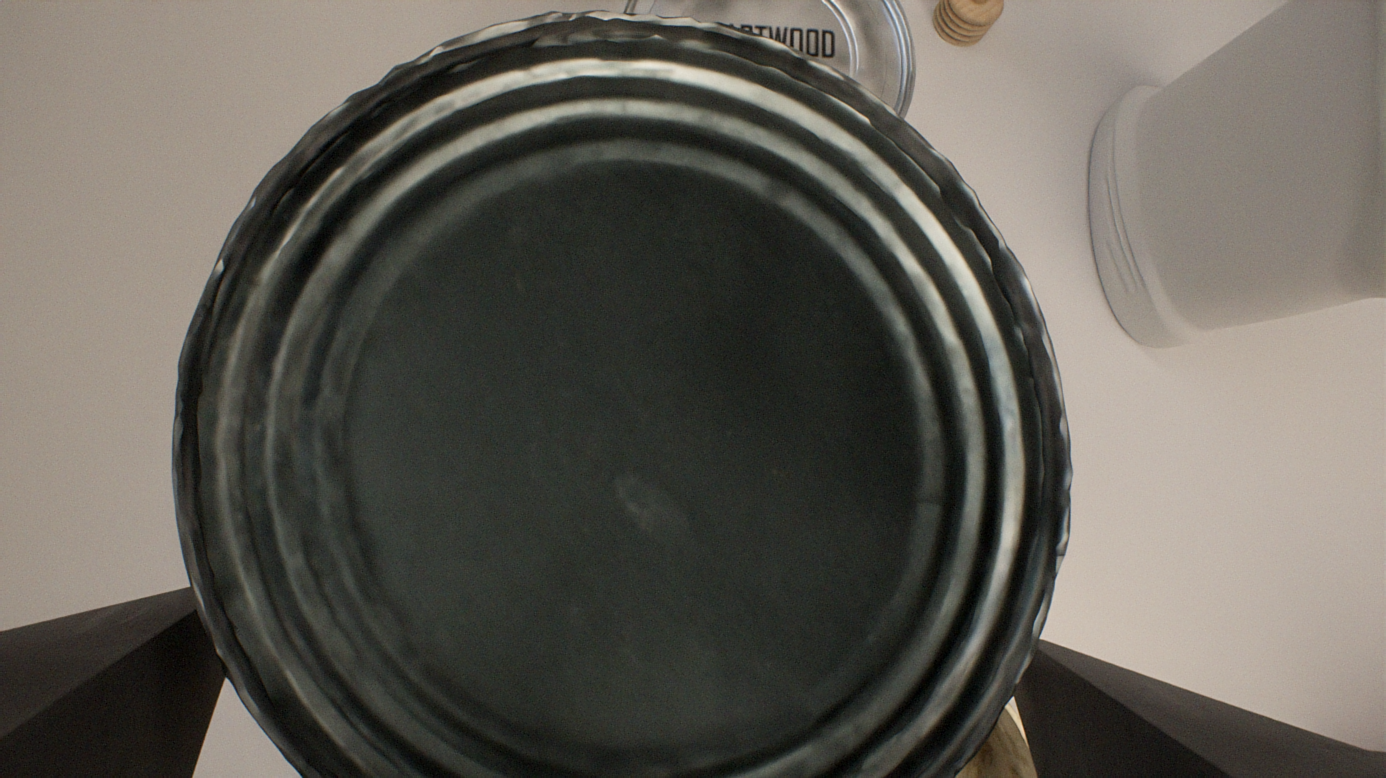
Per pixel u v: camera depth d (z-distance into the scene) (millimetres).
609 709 97
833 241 110
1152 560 383
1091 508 382
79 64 367
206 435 91
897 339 110
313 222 97
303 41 372
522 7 376
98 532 364
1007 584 108
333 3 373
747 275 107
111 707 76
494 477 98
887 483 107
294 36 372
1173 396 385
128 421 366
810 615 103
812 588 104
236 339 92
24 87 366
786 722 101
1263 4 391
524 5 376
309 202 96
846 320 109
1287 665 385
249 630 89
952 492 109
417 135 101
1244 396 386
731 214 108
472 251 101
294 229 95
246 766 365
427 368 98
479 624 96
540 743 95
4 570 362
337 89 372
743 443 105
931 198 113
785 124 110
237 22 371
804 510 105
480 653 95
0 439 363
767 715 101
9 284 364
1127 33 387
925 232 113
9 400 363
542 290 102
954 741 104
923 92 383
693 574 101
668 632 100
